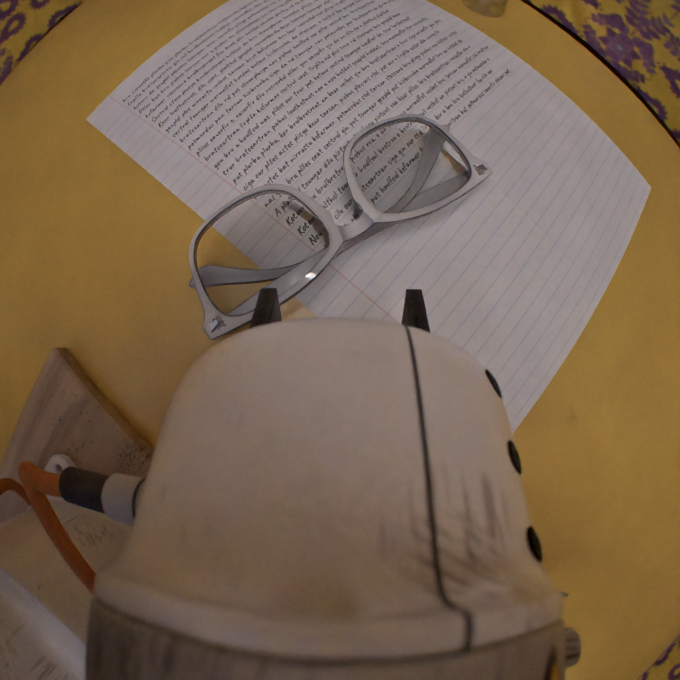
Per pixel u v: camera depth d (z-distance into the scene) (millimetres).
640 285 159
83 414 141
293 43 158
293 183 156
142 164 155
